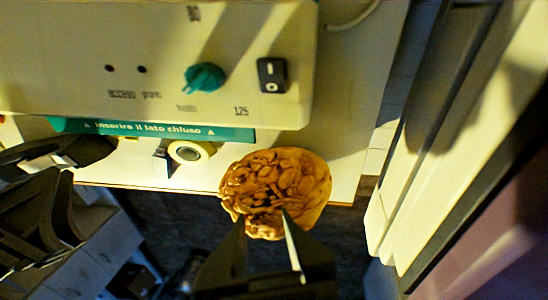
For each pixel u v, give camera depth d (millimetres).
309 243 170
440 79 227
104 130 295
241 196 247
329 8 223
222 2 154
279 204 238
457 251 182
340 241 2085
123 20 168
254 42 168
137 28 170
